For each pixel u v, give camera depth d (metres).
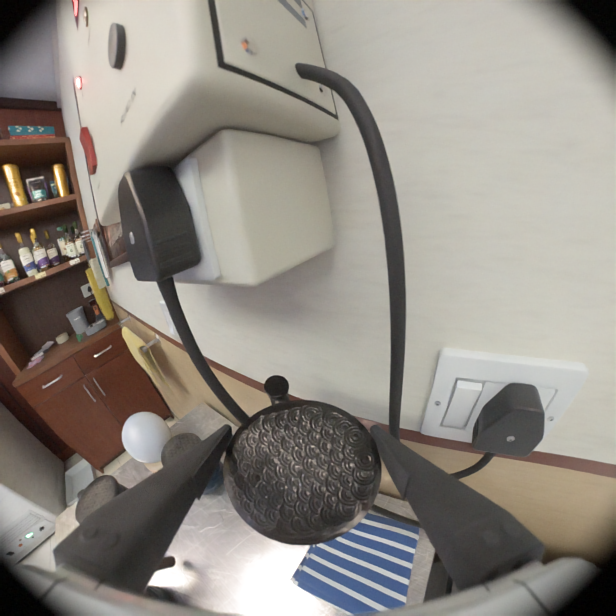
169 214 0.084
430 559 0.153
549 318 0.090
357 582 0.147
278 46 0.058
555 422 0.095
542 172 0.066
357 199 0.138
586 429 0.085
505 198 0.085
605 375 0.071
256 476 0.093
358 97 0.065
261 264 0.099
